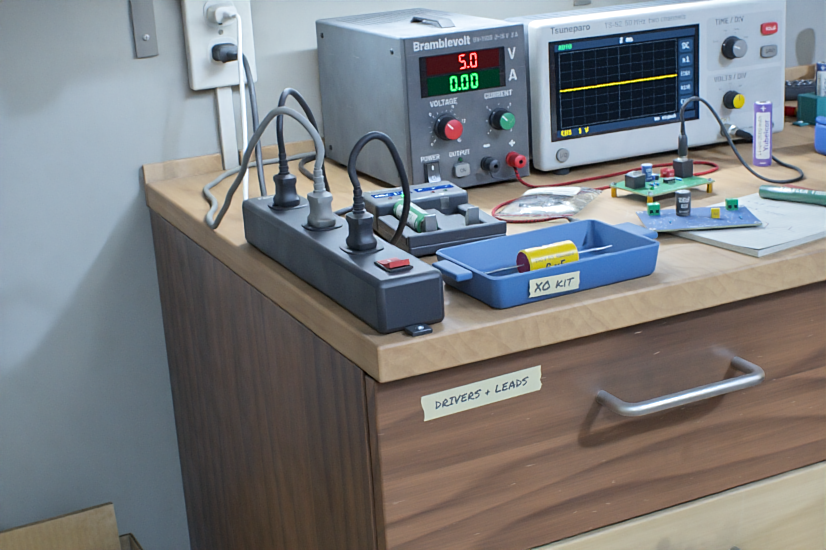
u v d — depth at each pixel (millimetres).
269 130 1525
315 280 1058
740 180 1320
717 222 1146
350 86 1399
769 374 1121
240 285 1211
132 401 1533
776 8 1430
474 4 1596
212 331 1326
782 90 1460
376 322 958
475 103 1315
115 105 1443
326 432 1069
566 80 1346
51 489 1516
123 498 1557
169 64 1458
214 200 1343
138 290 1504
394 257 993
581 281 1019
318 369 1059
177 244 1389
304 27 1513
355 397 995
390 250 1018
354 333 974
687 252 1105
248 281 1187
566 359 1029
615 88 1371
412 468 993
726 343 1093
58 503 1524
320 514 1121
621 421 1066
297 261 1089
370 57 1342
